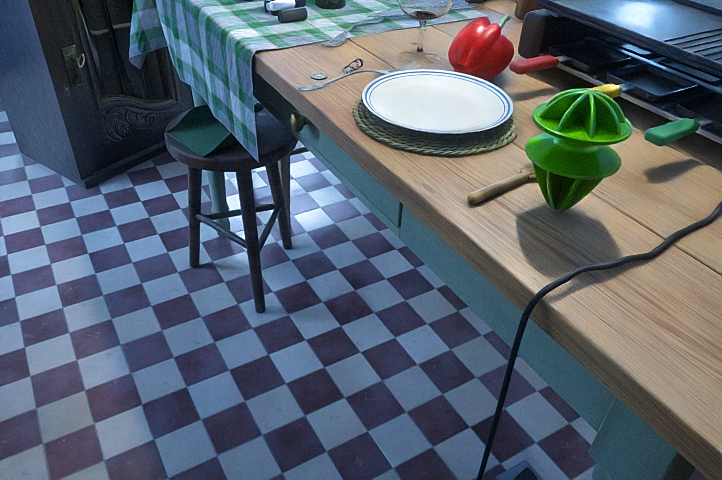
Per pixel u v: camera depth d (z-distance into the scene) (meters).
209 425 1.263
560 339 0.496
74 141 1.874
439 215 0.602
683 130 0.668
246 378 1.366
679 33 0.772
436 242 0.721
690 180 0.670
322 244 1.775
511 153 0.704
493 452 1.238
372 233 1.830
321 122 0.784
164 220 1.841
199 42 1.141
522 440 1.264
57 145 1.925
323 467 1.196
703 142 0.746
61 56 1.742
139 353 1.413
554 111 0.544
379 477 1.183
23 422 1.252
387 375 1.389
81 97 1.844
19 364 1.373
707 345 0.467
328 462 1.205
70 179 1.993
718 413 0.416
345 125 0.746
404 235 0.785
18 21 1.684
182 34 1.234
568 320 0.484
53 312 1.509
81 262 1.668
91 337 1.447
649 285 0.523
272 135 1.360
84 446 1.213
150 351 1.419
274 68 0.885
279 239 1.786
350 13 1.110
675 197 0.640
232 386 1.347
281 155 1.326
